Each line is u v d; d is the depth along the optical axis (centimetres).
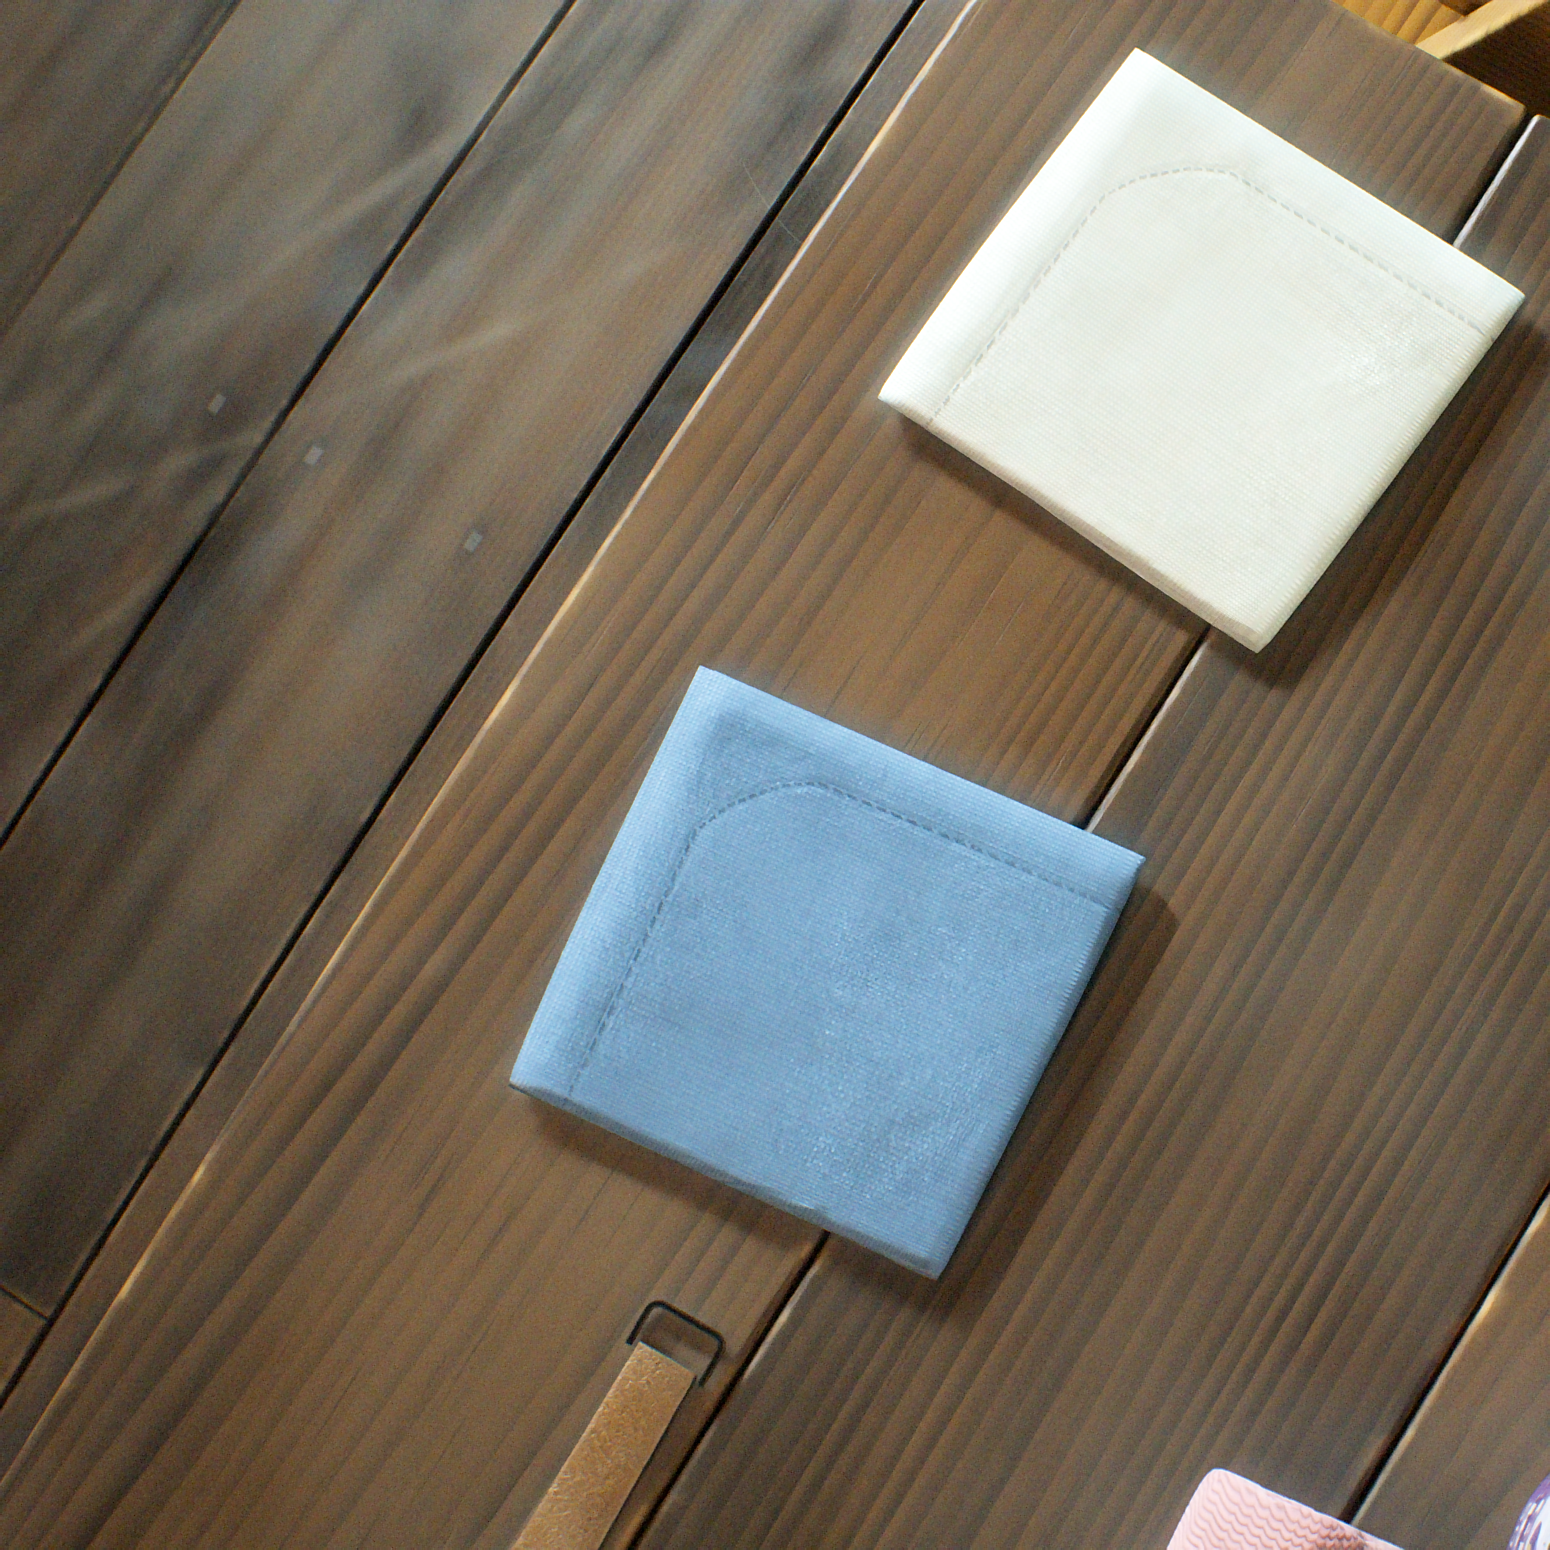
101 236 175.7
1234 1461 88.3
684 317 174.3
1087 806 92.2
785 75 177.2
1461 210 95.9
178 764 169.4
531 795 92.4
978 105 96.6
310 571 171.5
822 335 95.2
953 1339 89.1
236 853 168.3
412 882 91.9
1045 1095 90.5
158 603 171.8
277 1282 89.5
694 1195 90.0
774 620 93.4
